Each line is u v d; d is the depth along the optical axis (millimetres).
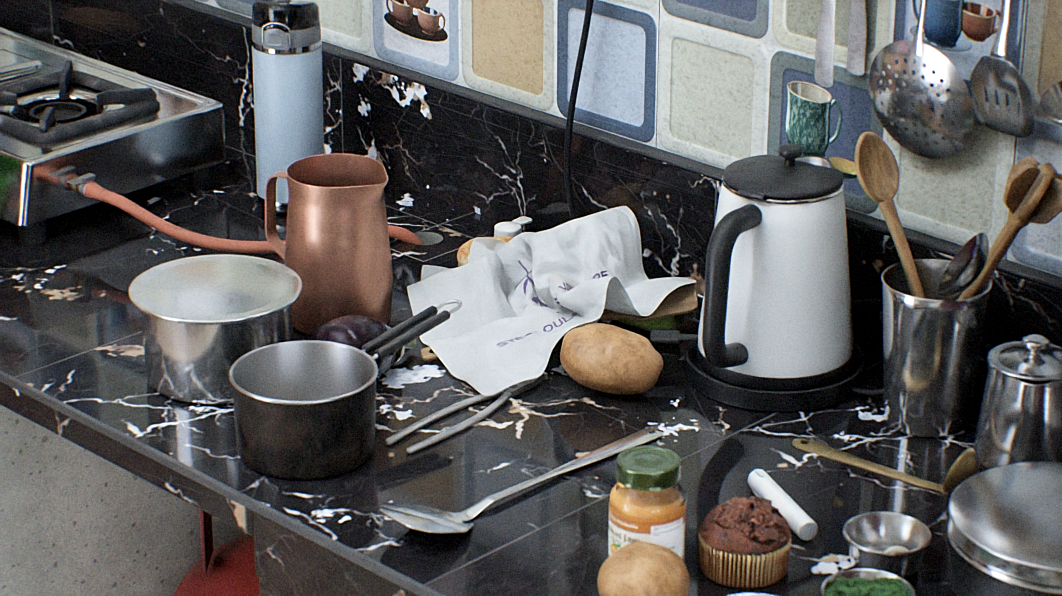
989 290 2396
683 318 2634
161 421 2456
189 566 2945
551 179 2867
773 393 2471
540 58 2848
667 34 2699
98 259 2837
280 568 2297
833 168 2489
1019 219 2338
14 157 2841
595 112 2811
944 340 2380
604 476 2353
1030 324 2448
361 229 2597
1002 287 2460
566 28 2804
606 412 2479
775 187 2433
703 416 2472
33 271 2803
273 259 2839
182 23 3276
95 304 2719
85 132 2927
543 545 2230
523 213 2917
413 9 2975
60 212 2876
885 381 2440
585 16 2734
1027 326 2452
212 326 2448
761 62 2616
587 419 2465
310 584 2271
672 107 2726
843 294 2487
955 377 2401
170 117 2969
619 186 2793
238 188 3047
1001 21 2345
